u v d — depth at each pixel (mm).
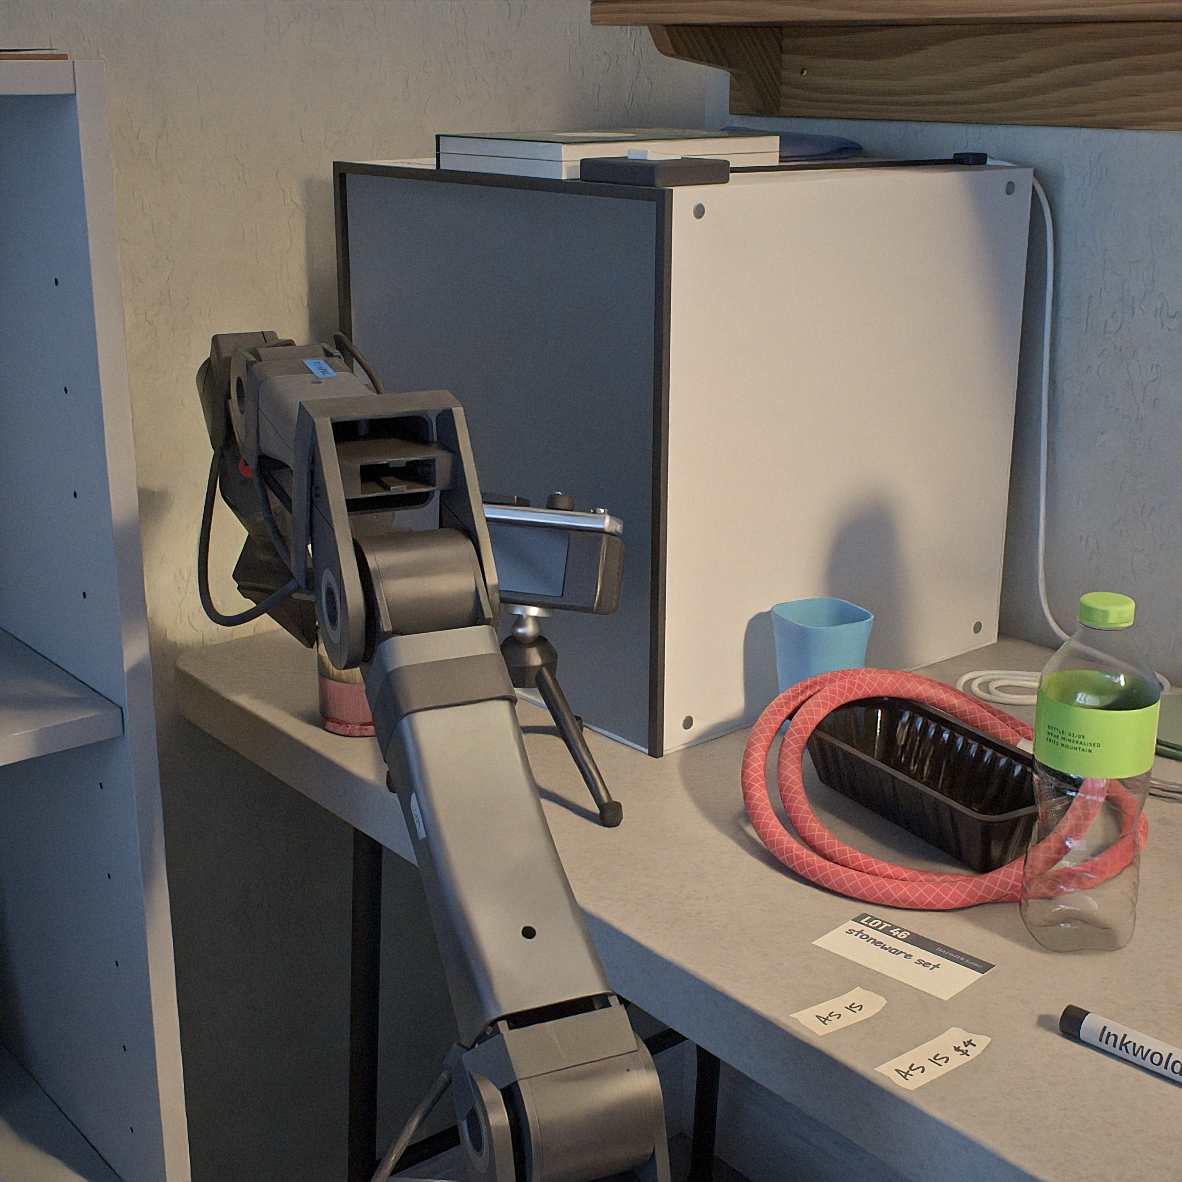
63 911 1200
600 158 1177
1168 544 1386
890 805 1115
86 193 949
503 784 800
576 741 1134
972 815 1025
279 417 946
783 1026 894
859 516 1320
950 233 1313
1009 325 1388
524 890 770
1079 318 1412
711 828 1121
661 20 1460
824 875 1033
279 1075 1655
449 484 864
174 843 1520
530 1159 701
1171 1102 828
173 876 1527
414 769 794
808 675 1220
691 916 1006
